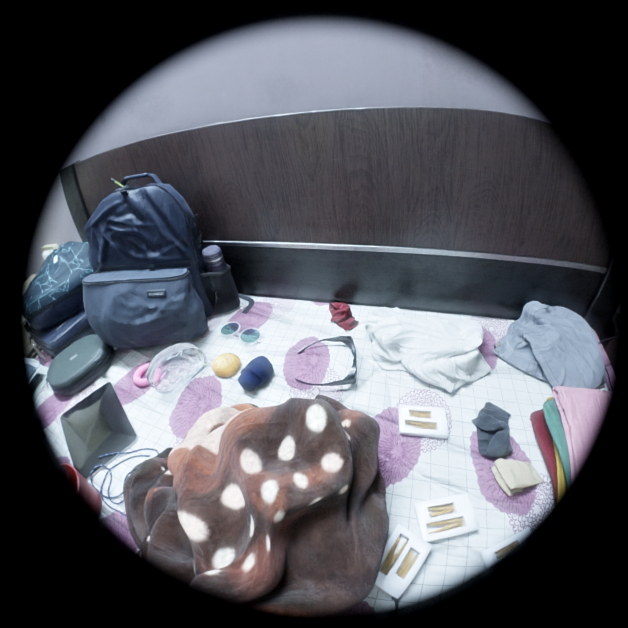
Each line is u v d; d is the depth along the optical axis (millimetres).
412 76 509
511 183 541
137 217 634
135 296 648
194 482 324
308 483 313
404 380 626
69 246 794
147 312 660
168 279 656
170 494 343
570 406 451
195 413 597
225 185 713
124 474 487
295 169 646
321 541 288
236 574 234
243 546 259
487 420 512
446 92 513
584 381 532
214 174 701
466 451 485
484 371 606
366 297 837
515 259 636
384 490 378
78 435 545
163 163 712
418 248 689
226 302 845
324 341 744
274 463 341
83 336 795
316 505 302
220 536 269
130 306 645
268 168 660
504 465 429
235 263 874
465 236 640
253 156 650
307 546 287
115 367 724
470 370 608
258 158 650
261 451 344
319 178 646
